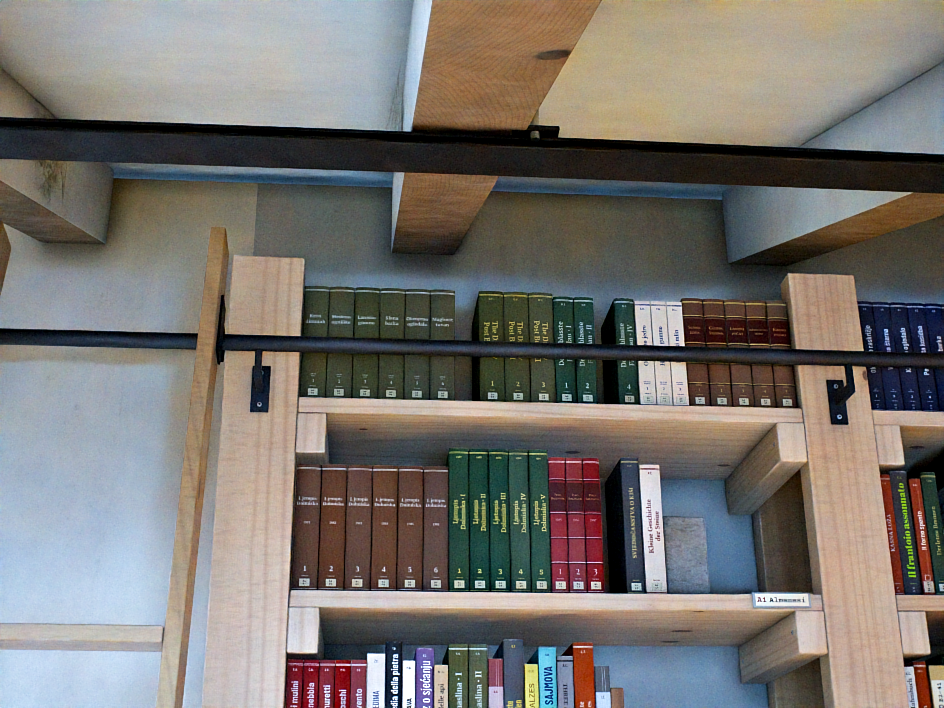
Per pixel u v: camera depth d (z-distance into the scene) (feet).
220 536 6.234
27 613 7.051
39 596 7.092
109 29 4.996
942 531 6.619
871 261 8.365
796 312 6.972
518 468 6.546
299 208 8.150
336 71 5.579
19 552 7.174
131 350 7.690
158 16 4.815
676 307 6.972
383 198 8.229
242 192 8.159
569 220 8.285
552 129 4.387
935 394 6.912
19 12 4.788
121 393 7.582
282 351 6.404
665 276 8.191
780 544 7.400
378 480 6.461
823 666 6.343
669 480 7.671
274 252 8.018
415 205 6.106
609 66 5.397
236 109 6.350
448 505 6.455
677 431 6.845
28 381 7.560
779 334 6.964
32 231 7.365
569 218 8.291
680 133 6.680
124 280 7.859
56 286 7.805
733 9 4.581
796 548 7.399
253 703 5.949
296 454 6.476
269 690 5.978
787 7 4.540
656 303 6.970
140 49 5.279
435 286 8.024
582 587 6.341
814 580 6.509
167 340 6.328
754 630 6.833
